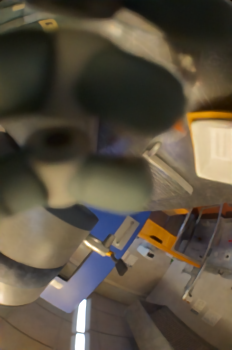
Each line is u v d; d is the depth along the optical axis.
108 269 0.732
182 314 0.908
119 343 0.524
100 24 0.062
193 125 0.095
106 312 1.284
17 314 0.349
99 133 0.292
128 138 0.242
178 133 0.163
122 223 0.853
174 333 0.552
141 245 2.184
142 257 2.276
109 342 0.518
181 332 0.510
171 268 2.180
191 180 0.225
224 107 0.083
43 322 0.474
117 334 0.734
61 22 0.057
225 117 0.070
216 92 0.077
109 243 0.246
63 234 0.153
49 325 0.476
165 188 0.280
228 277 0.834
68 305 0.555
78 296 0.608
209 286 1.022
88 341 0.452
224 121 0.068
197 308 0.817
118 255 0.779
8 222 0.101
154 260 2.292
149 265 2.239
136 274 2.130
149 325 0.695
